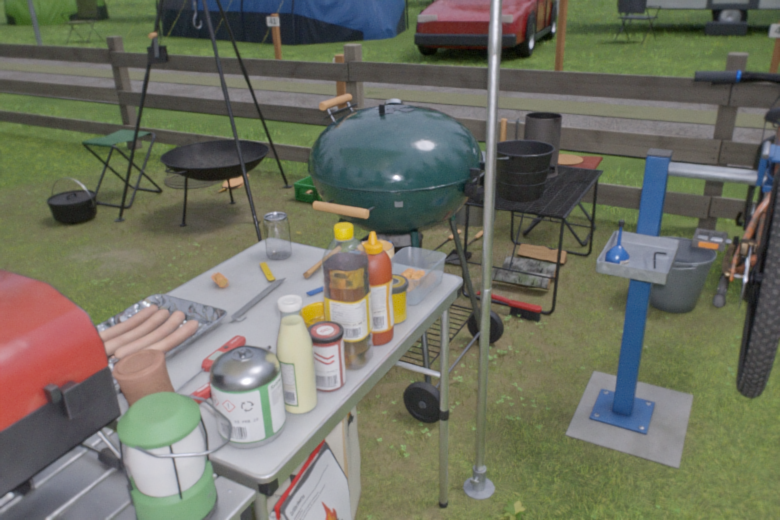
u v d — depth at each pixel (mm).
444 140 1969
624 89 3486
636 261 1805
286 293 1515
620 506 1813
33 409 803
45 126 5975
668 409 2187
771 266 1180
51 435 832
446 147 1956
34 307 850
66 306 869
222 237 3701
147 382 1089
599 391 2287
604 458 1989
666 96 3400
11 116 6165
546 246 3471
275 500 1745
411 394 2141
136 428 811
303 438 1048
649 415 2148
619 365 2093
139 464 824
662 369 2410
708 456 1985
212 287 1553
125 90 5366
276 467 988
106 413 904
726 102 3279
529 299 2933
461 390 2323
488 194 1511
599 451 2017
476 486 1865
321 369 1138
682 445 2024
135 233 3791
